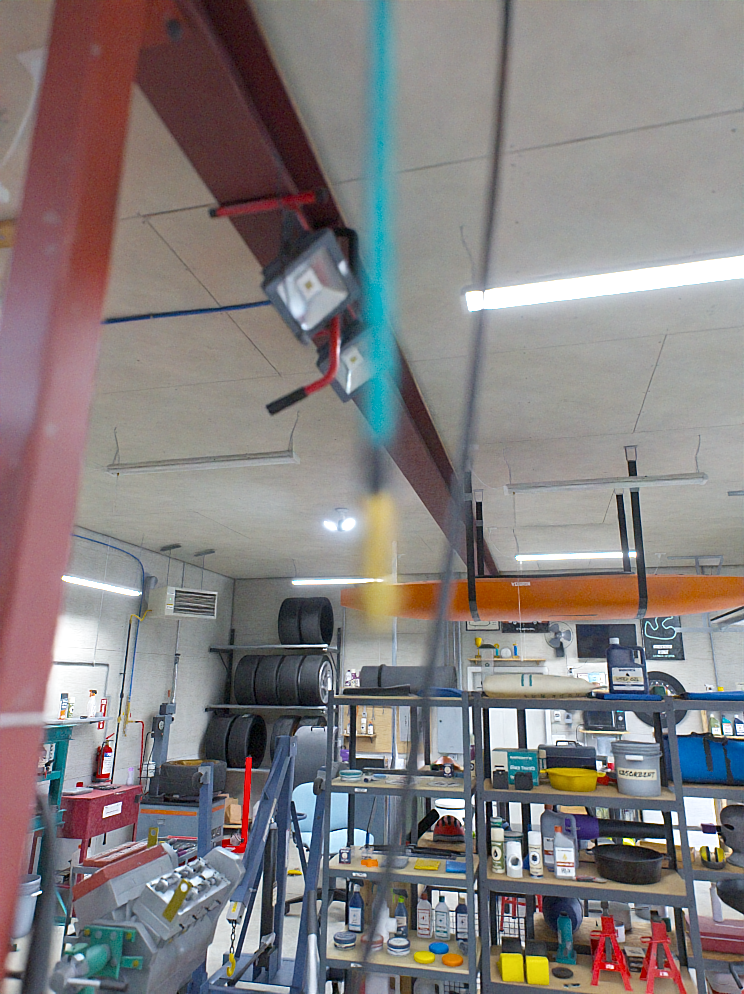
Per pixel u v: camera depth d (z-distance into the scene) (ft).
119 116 3.501
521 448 14.345
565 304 8.922
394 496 18.124
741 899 10.221
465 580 14.662
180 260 8.089
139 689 24.779
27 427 2.804
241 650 31.772
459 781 12.150
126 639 24.170
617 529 21.649
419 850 12.186
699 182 6.771
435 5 5.046
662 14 5.108
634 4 5.035
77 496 3.004
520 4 5.035
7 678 2.565
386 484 1.211
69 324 3.020
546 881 10.726
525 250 7.827
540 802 10.954
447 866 11.350
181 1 4.004
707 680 26.708
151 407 12.418
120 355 10.457
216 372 10.985
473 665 29.016
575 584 13.843
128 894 9.305
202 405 12.300
